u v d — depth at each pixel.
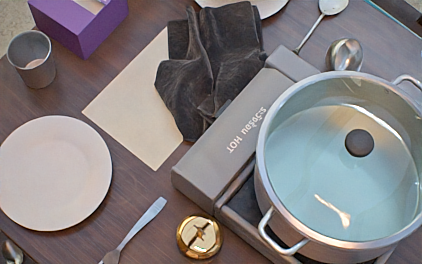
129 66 1.184
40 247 1.047
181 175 1.005
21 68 1.083
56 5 1.135
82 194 1.078
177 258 1.045
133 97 1.159
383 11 1.603
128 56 1.193
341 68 1.187
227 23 1.194
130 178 1.098
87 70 1.180
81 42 1.137
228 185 1.013
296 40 1.212
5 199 1.062
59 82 1.169
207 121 1.106
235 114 1.043
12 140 1.103
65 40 1.169
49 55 1.106
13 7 2.128
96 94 1.160
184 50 1.194
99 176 1.085
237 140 1.025
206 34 1.195
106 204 1.079
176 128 1.136
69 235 1.056
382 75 1.186
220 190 0.992
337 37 1.217
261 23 1.226
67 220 1.050
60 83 1.168
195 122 1.129
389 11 1.604
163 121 1.141
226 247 1.053
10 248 1.345
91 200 1.066
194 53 1.163
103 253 1.046
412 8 1.610
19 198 1.072
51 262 1.038
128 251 1.048
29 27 2.096
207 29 1.192
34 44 1.146
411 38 1.220
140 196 1.086
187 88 1.132
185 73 1.130
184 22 1.219
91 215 1.071
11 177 1.085
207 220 1.000
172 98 1.127
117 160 1.111
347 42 1.172
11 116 1.141
